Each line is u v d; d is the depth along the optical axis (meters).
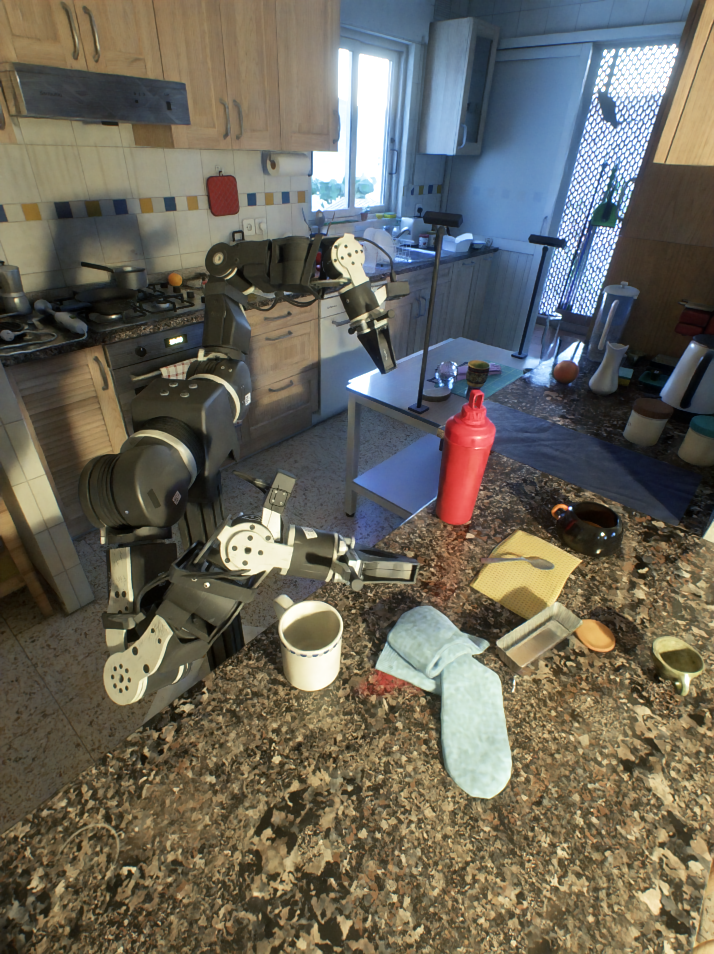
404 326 3.380
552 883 0.497
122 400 2.023
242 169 2.651
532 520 0.983
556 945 0.458
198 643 0.552
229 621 0.528
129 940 0.451
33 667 1.680
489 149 3.657
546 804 0.556
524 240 3.751
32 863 0.496
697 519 1.020
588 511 0.954
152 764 0.578
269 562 0.505
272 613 1.905
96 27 1.698
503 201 3.739
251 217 2.808
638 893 0.493
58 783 1.384
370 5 2.818
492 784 0.565
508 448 1.235
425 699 0.657
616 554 0.908
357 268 0.771
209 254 0.842
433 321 3.637
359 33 2.915
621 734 0.626
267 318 2.431
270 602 1.950
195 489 0.704
